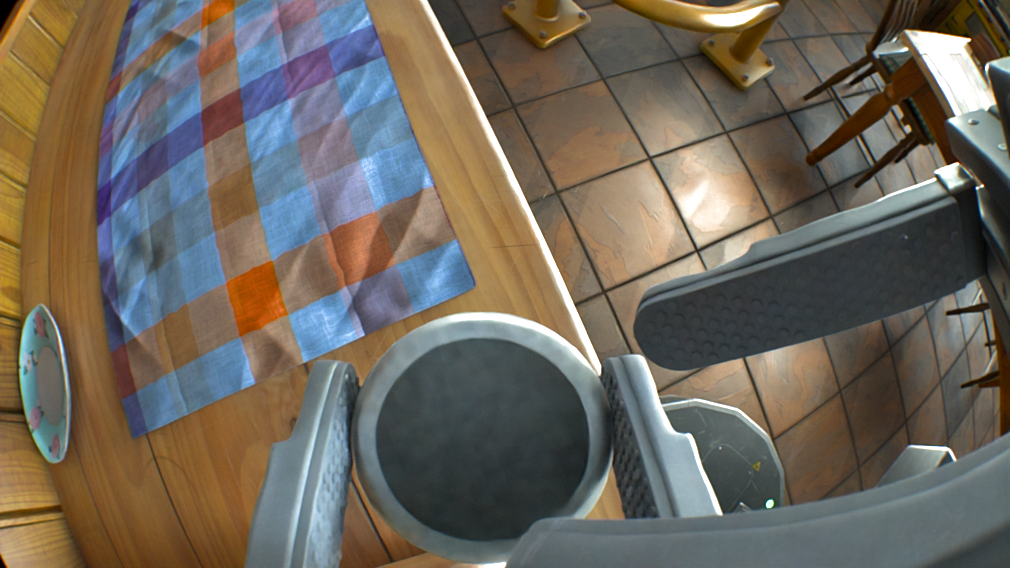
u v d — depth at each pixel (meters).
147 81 0.299
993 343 1.195
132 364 0.258
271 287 0.270
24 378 0.230
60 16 0.273
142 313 0.264
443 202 0.281
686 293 0.114
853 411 1.242
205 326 0.265
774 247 0.103
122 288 0.267
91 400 0.252
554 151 1.356
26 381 0.232
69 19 0.311
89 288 0.267
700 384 1.254
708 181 1.353
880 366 1.267
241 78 0.296
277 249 0.274
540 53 1.416
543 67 1.407
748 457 0.978
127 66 0.304
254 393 0.260
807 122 1.408
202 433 0.254
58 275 0.268
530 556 0.067
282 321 0.266
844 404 1.246
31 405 0.230
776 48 1.463
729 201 1.345
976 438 1.209
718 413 0.995
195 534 0.241
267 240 0.274
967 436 1.214
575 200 1.333
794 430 1.233
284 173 0.282
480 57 1.410
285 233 0.275
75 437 0.245
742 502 0.960
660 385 1.252
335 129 0.288
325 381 0.123
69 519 0.226
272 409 0.259
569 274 1.298
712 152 1.370
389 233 0.276
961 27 1.127
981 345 1.285
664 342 0.125
